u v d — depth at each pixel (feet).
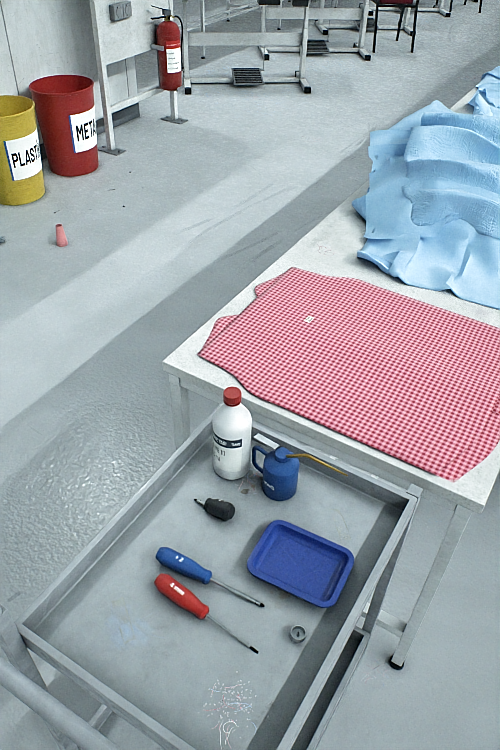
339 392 4.437
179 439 5.180
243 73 17.638
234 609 3.271
